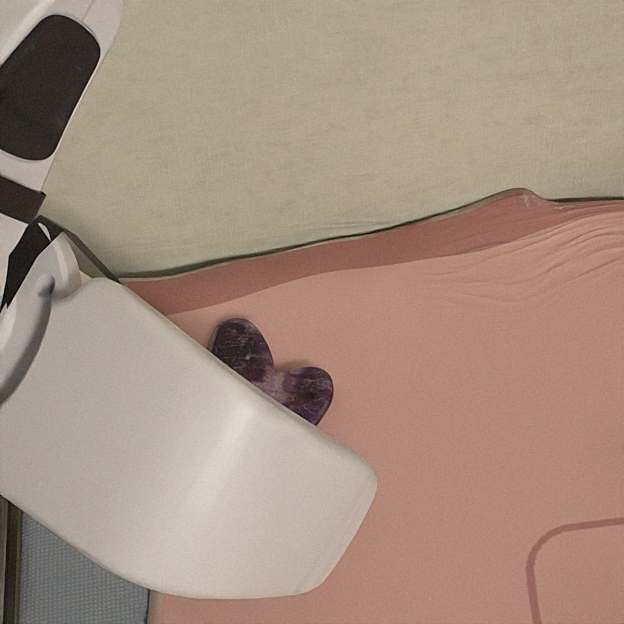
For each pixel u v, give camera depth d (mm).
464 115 460
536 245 468
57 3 214
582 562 364
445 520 378
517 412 409
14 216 218
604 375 419
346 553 371
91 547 237
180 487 234
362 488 272
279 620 355
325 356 432
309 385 412
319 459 250
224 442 234
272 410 237
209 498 235
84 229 472
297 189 474
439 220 489
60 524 242
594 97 464
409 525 377
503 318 442
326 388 410
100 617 359
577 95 461
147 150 446
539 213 477
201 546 237
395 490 387
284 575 261
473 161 479
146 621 357
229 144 451
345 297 450
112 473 239
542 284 454
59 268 268
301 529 257
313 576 273
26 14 210
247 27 412
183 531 235
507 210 482
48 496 245
